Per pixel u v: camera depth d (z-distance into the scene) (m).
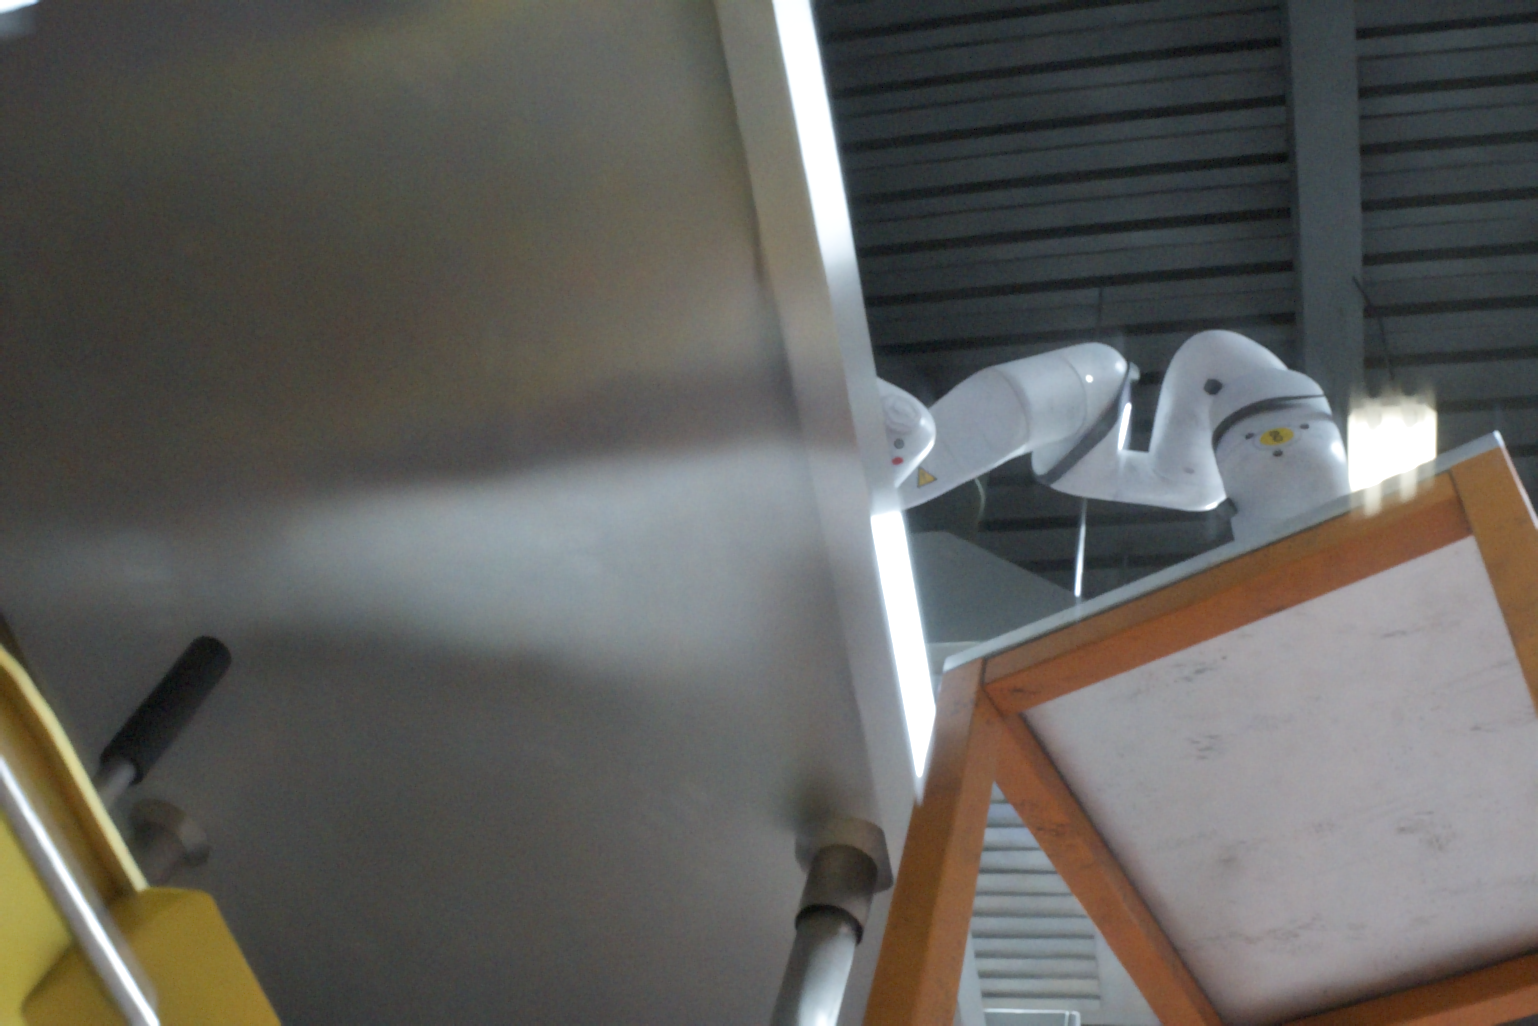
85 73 0.815
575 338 0.833
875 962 1.044
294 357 0.886
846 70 3.752
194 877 1.189
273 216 0.837
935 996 0.637
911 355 4.088
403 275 0.838
